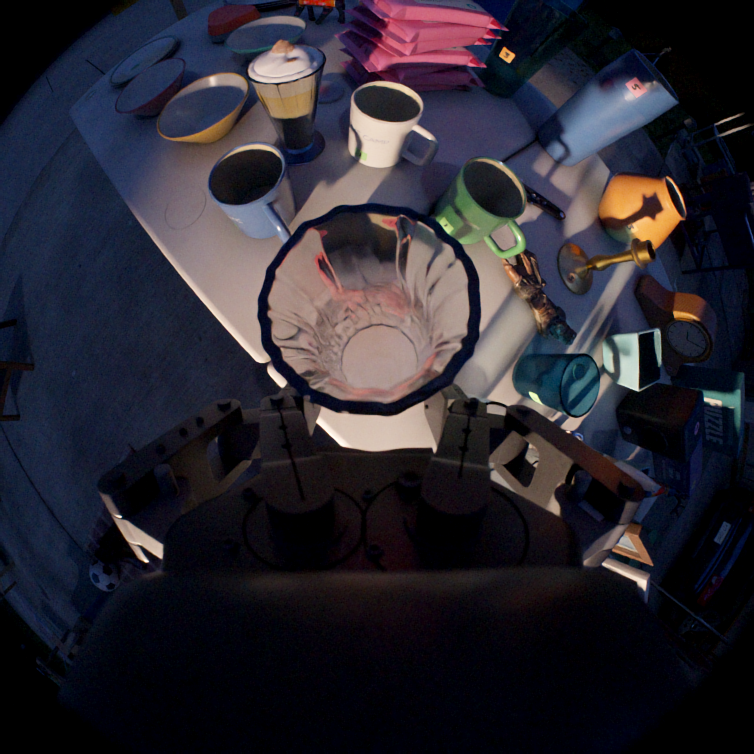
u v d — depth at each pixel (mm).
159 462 57
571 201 346
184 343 984
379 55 197
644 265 230
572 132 255
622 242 345
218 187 223
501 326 353
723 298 1487
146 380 975
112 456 981
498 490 56
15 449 842
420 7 125
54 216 749
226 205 209
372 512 51
